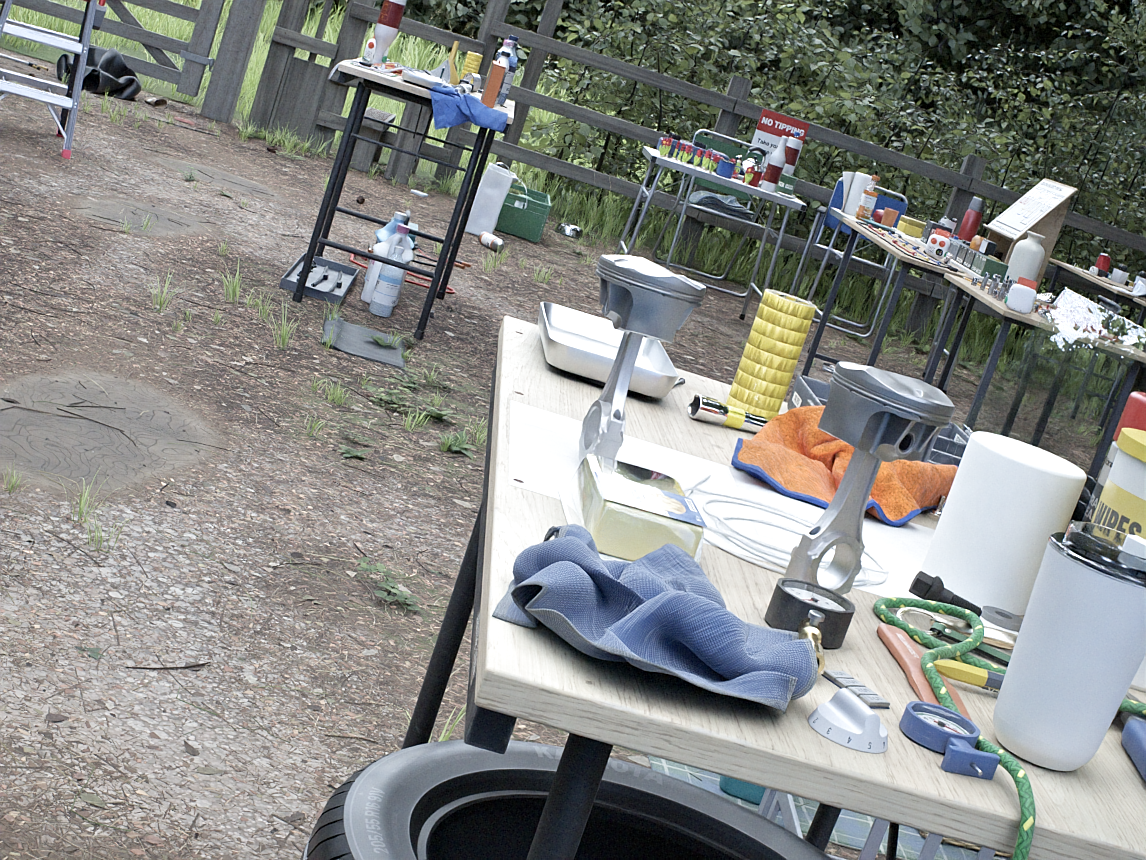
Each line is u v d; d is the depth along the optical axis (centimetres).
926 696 114.3
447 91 586.1
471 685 107.3
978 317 1192.5
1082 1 2231.7
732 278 1094.4
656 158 860.6
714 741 97.4
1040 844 99.6
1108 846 99.8
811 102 1133.1
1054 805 102.9
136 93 1019.9
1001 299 575.0
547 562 108.9
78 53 749.7
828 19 2609.3
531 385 172.6
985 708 117.4
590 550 109.0
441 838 192.1
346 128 594.6
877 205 1056.3
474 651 111.8
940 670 119.0
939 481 169.9
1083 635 105.7
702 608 102.8
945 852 311.5
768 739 98.9
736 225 1085.6
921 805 98.7
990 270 650.2
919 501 168.7
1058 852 99.7
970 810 98.9
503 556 116.4
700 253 1140.1
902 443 126.1
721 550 135.4
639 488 128.4
